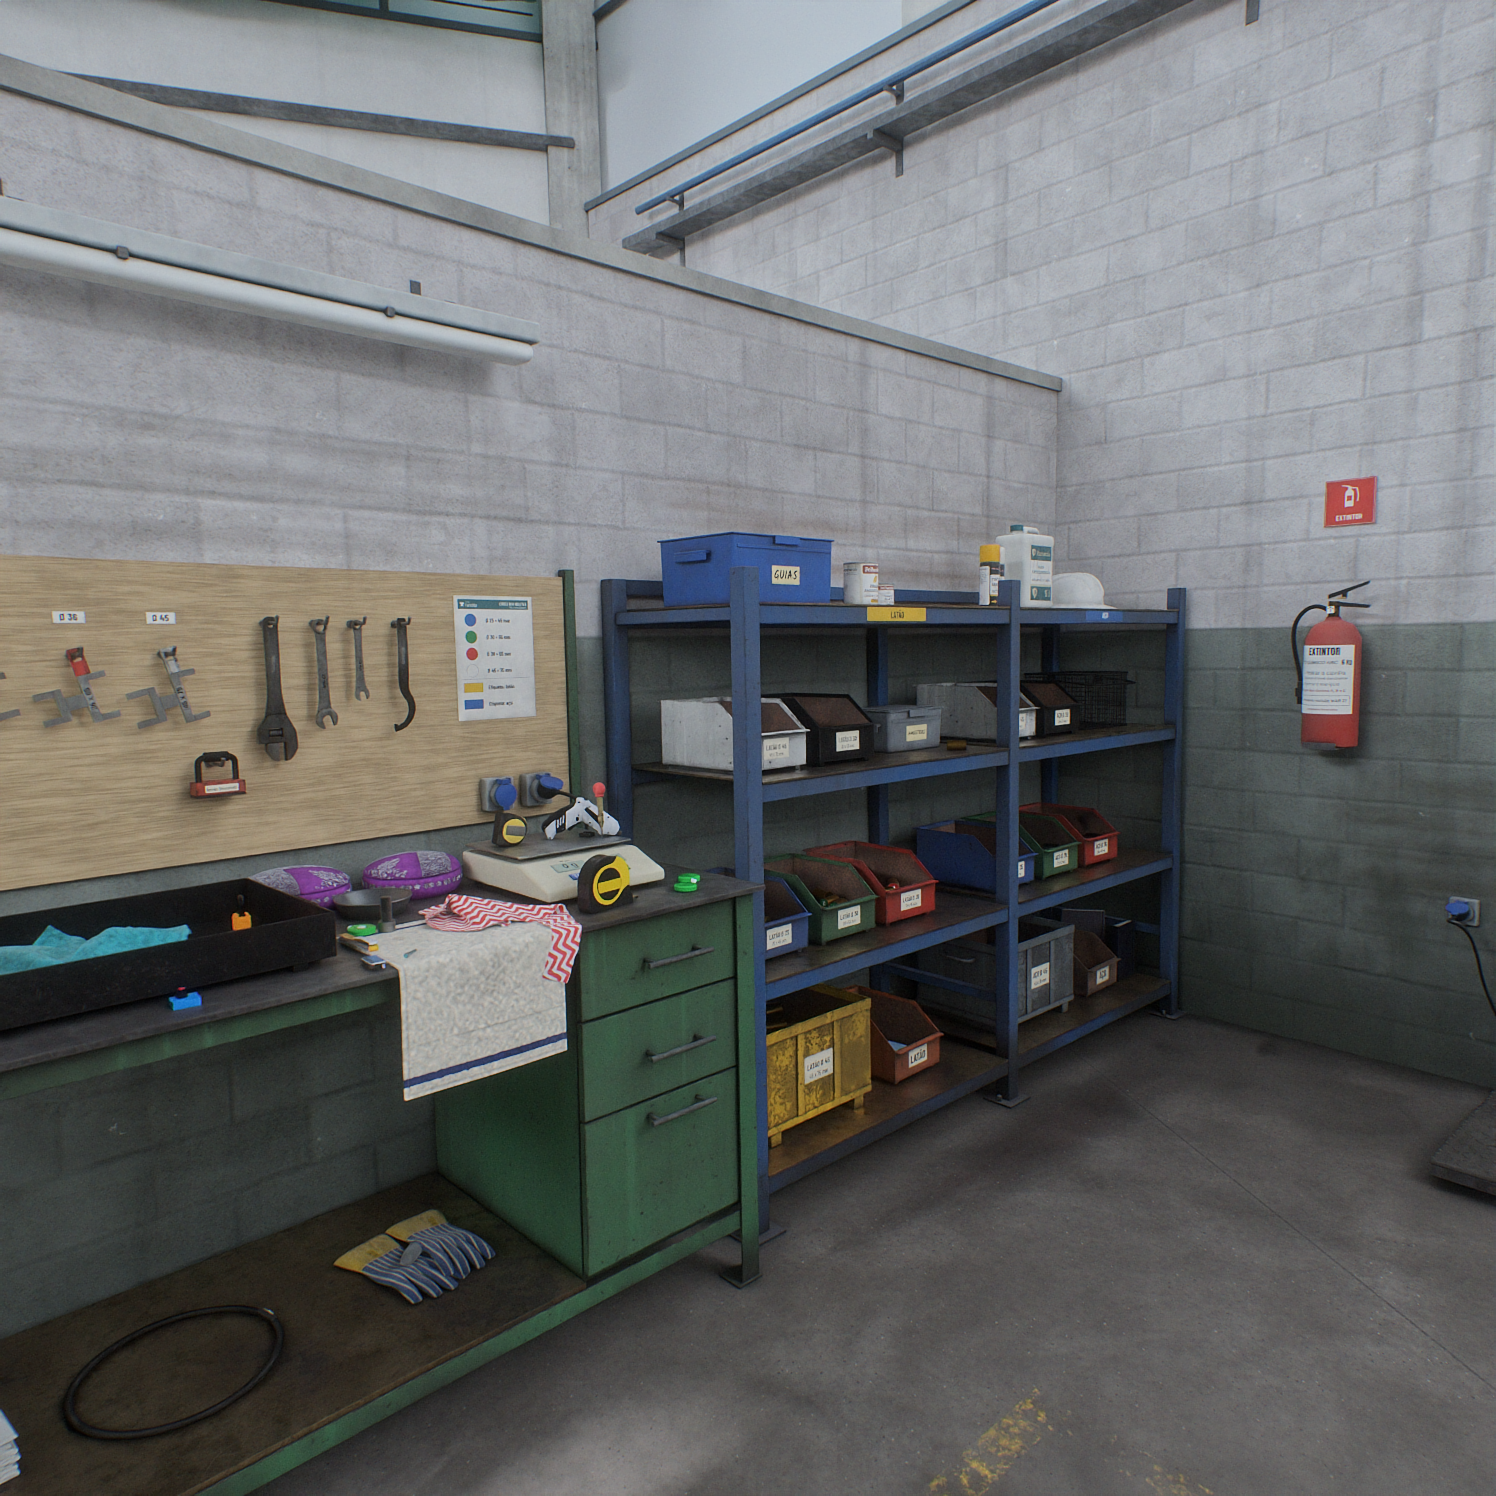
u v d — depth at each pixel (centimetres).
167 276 195.4
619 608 281.1
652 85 610.7
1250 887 387.6
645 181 601.7
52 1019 156.1
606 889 212.0
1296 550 367.7
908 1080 314.2
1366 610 353.7
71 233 184.8
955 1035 349.9
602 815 239.1
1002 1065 327.6
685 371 298.5
